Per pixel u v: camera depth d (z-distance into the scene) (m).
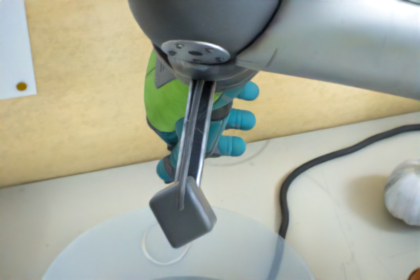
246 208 0.846
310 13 0.459
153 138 0.869
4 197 0.857
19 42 0.766
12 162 0.851
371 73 0.479
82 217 0.842
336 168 0.874
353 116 0.908
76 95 0.817
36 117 0.823
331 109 0.895
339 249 0.816
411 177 0.808
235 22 0.453
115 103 0.832
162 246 0.821
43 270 0.806
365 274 0.799
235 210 0.845
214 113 0.592
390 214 0.839
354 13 0.461
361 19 0.462
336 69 0.476
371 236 0.824
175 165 0.655
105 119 0.842
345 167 0.874
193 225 0.479
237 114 0.709
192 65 0.488
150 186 0.863
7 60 0.775
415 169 0.811
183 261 0.810
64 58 0.788
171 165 0.661
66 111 0.826
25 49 0.772
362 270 0.801
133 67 0.811
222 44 0.461
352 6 0.461
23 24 0.755
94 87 0.816
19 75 0.788
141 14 0.464
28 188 0.863
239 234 0.828
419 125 0.898
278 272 0.802
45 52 0.780
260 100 0.868
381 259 0.808
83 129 0.844
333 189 0.858
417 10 0.468
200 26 0.452
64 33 0.772
